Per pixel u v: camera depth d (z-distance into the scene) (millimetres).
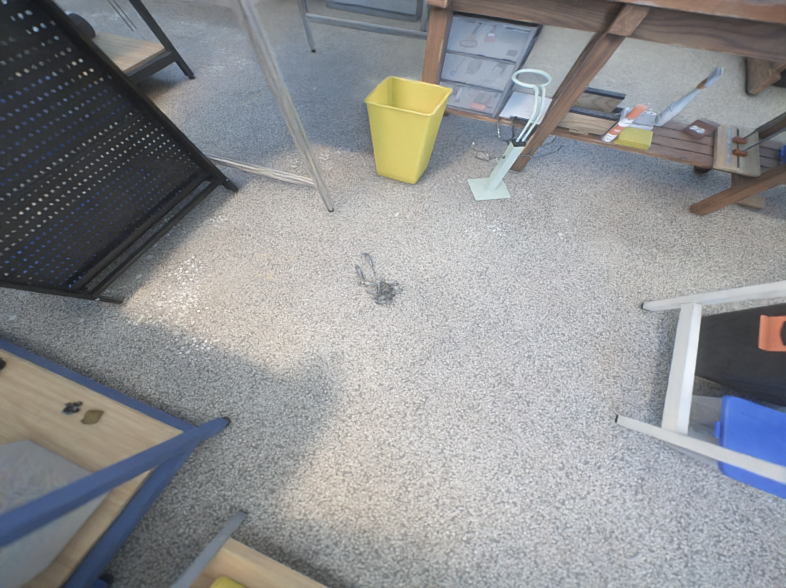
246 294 1018
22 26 566
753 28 648
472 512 735
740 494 754
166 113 1499
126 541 707
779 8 573
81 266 869
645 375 894
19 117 618
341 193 1243
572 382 883
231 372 894
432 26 852
